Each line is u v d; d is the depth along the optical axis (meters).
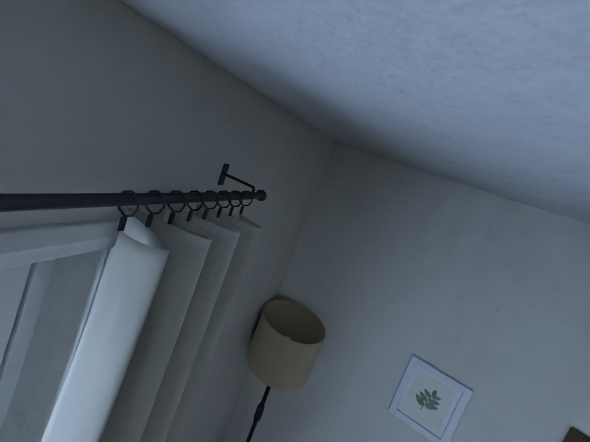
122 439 0.608
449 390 1.437
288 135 1.061
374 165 1.524
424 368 1.461
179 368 0.682
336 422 1.655
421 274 1.466
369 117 0.564
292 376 1.402
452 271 1.418
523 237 1.320
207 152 0.717
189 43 0.534
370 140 0.951
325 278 1.643
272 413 1.794
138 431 0.607
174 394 0.693
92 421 0.499
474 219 1.378
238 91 0.731
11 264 0.449
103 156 0.503
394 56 0.255
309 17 0.242
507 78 0.228
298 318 1.693
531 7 0.151
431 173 1.432
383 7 0.191
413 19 0.192
